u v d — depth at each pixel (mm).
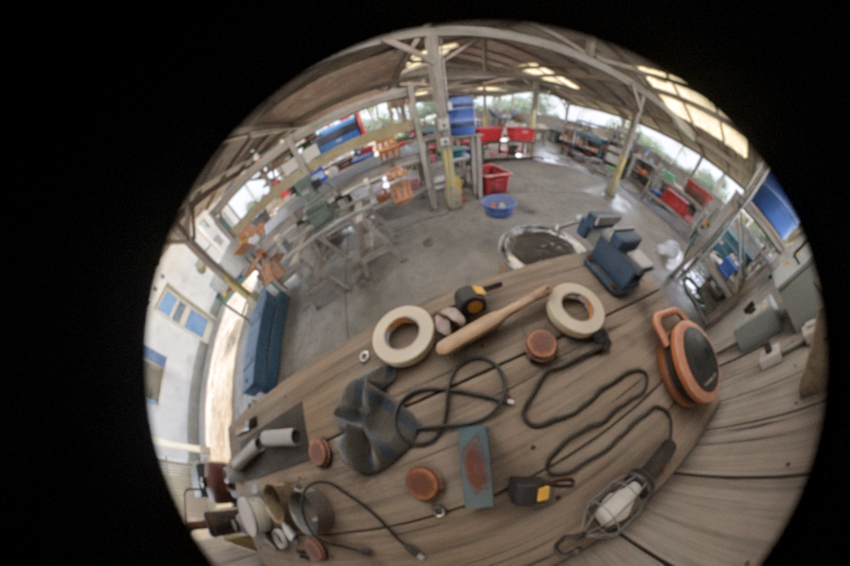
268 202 714
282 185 694
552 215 1911
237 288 1014
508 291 430
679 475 255
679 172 1950
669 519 175
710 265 1038
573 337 389
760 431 116
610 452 308
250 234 617
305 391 355
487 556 247
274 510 210
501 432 330
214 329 1707
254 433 303
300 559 189
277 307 1383
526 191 2167
